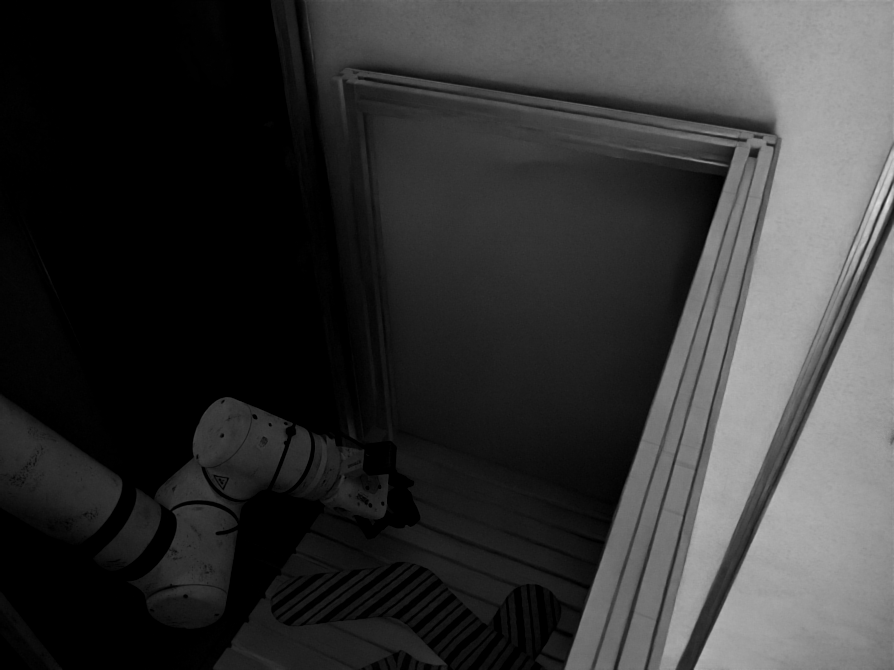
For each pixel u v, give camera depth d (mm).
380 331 1258
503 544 1261
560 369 1182
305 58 1072
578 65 912
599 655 387
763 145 808
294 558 1250
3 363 2138
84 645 1943
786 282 975
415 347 1298
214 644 1939
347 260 1290
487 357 1237
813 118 837
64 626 1985
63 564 2133
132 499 872
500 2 904
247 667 1107
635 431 1195
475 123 930
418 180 1073
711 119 886
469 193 1049
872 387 972
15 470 767
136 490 893
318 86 1091
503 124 920
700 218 922
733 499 1261
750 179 769
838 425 1031
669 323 1039
